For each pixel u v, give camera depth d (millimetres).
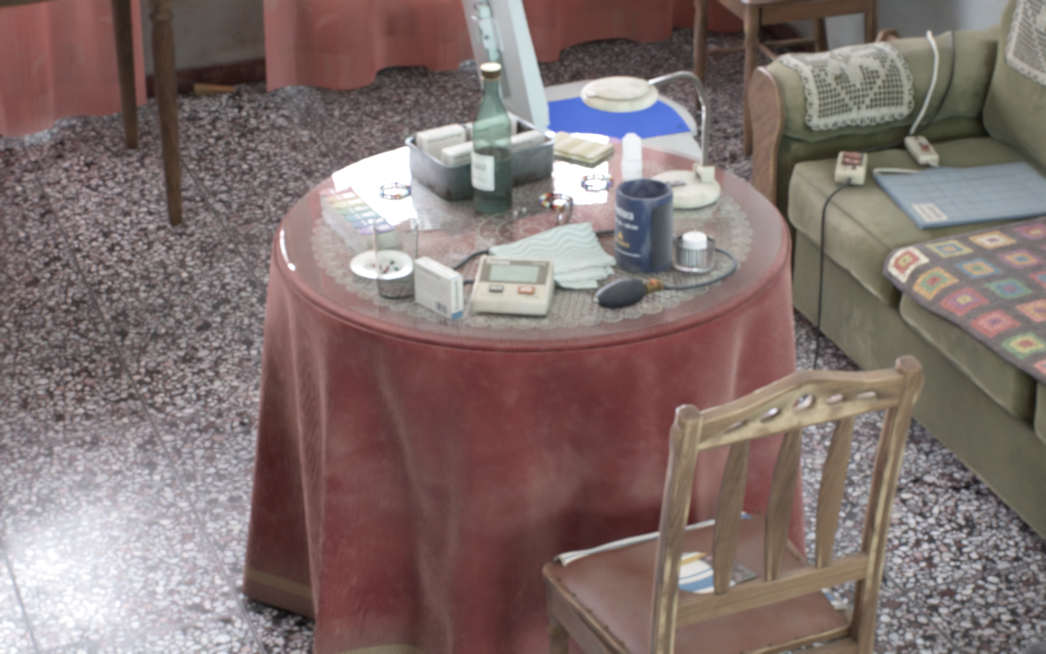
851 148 5417
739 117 6774
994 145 5401
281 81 6938
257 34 7024
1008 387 4525
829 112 5324
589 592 3723
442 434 3929
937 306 4703
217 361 5444
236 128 6740
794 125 5340
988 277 4764
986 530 4742
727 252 4122
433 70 7025
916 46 5448
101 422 5186
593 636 3663
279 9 6846
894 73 5374
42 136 6712
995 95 5382
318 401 4106
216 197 6297
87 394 5304
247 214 6193
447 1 6938
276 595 4491
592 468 3962
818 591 3710
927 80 5401
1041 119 5220
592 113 6522
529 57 6115
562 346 3851
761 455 4180
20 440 5115
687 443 3243
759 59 7205
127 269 5898
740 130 6685
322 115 6821
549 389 3886
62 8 6648
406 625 4203
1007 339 4524
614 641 3620
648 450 3950
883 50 5419
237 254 5970
